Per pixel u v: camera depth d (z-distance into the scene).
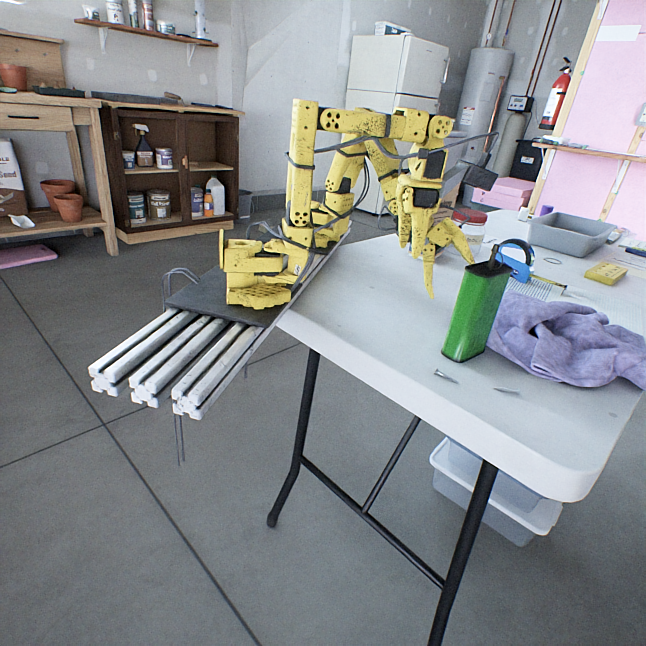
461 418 0.464
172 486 1.196
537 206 2.880
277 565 1.026
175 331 0.504
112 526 1.072
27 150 2.570
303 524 1.131
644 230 2.497
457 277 0.832
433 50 3.792
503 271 0.513
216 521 1.114
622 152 2.469
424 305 0.697
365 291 0.724
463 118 5.304
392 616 0.950
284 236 0.535
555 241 1.063
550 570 1.086
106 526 1.070
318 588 0.987
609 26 2.354
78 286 2.247
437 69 3.943
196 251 2.898
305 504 1.188
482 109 5.159
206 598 0.944
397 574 1.036
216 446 1.346
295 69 3.652
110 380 0.411
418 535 1.137
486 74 4.989
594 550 1.150
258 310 0.542
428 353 0.560
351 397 1.639
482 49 4.920
